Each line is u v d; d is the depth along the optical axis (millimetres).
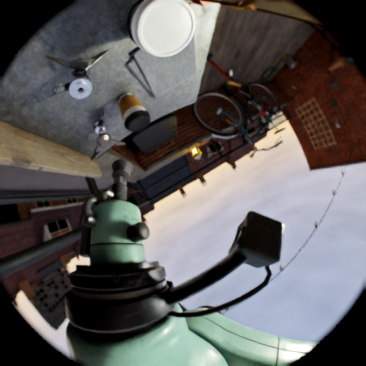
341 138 870
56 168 167
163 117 838
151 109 333
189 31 64
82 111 177
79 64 79
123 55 121
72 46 51
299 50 651
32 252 100
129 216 68
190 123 1488
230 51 803
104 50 91
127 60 136
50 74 61
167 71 204
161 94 270
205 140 1553
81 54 72
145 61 152
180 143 1460
